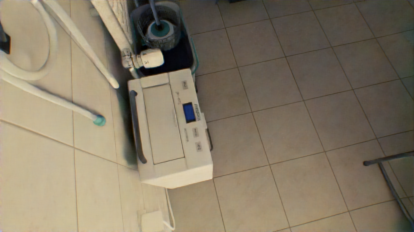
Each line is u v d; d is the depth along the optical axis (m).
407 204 1.106
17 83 0.305
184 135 0.679
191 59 1.224
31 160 0.299
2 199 0.250
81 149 0.436
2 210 0.248
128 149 0.717
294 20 1.488
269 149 1.207
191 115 0.699
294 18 1.493
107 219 0.475
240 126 1.252
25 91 0.317
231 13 1.517
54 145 0.356
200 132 0.681
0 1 0.320
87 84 0.527
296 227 1.080
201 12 1.525
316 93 1.310
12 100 0.290
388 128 1.233
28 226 0.273
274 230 1.078
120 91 0.772
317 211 1.102
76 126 0.436
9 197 0.257
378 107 1.275
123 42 0.688
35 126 0.322
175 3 1.214
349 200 1.115
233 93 1.321
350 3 1.530
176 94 0.725
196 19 1.506
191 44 1.124
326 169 1.167
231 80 1.350
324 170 1.166
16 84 0.296
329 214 1.096
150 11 1.259
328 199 1.119
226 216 1.102
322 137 1.223
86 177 0.431
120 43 0.689
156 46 1.269
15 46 0.319
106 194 0.498
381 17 1.485
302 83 1.333
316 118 1.260
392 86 1.317
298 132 1.235
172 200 1.131
